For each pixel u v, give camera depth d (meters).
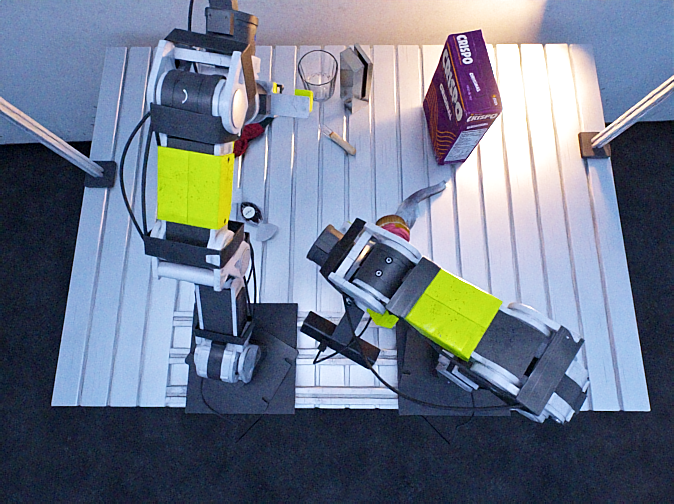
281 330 0.755
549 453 1.373
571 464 1.365
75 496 1.367
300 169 0.867
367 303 0.419
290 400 0.727
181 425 1.413
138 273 0.821
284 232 0.836
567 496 1.343
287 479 1.368
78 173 1.634
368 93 0.853
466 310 0.386
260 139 0.884
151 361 0.782
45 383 1.452
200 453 1.391
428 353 0.733
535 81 0.905
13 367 1.466
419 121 0.888
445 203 0.844
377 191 0.853
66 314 0.805
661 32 1.021
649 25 0.996
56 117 1.321
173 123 0.368
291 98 0.524
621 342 0.775
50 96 1.208
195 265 0.424
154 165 0.874
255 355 0.674
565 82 0.903
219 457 1.387
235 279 0.517
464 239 0.826
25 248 1.567
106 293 0.813
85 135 1.442
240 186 0.873
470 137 0.745
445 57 0.714
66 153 0.746
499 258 0.816
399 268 0.420
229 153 0.410
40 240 1.573
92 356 0.786
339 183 0.858
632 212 1.560
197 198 0.396
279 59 0.929
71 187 1.621
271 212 0.846
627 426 1.388
